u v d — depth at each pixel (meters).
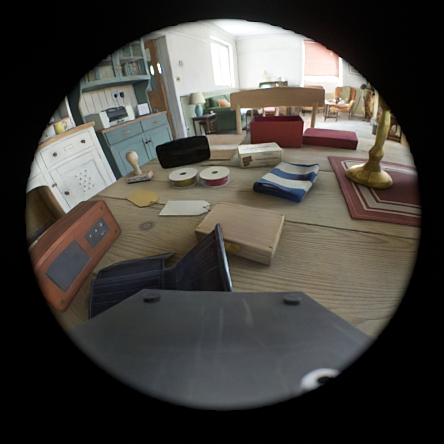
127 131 1.677
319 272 0.189
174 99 2.971
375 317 0.138
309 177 0.322
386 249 0.197
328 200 0.295
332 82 5.040
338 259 0.198
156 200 0.355
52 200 1.232
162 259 0.185
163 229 0.280
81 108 1.504
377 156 0.295
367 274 0.176
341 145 0.495
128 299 0.056
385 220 0.235
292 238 0.235
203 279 0.115
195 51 3.162
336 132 0.547
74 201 1.267
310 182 0.314
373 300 0.152
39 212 1.310
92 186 1.404
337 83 5.013
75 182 1.260
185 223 0.286
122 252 0.247
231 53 4.873
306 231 0.242
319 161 0.432
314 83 5.276
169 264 0.222
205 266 0.117
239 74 5.645
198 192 0.366
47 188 1.137
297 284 0.181
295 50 4.607
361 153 0.458
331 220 0.254
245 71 5.523
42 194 1.265
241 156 0.421
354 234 0.226
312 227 0.247
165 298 0.060
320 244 0.220
